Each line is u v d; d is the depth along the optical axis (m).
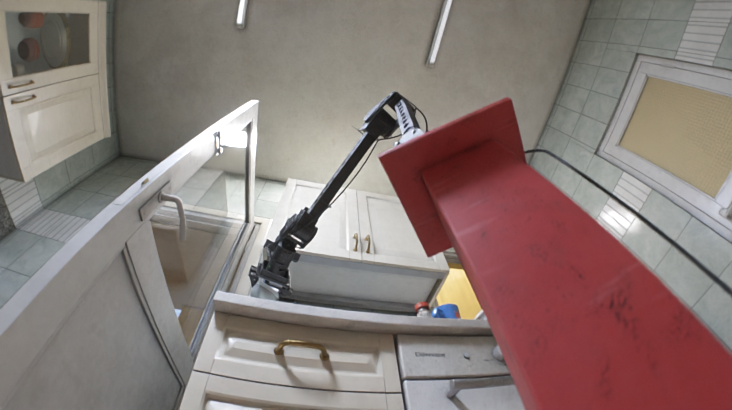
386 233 1.513
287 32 1.839
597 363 0.112
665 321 0.104
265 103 2.094
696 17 0.930
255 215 1.933
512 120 0.324
